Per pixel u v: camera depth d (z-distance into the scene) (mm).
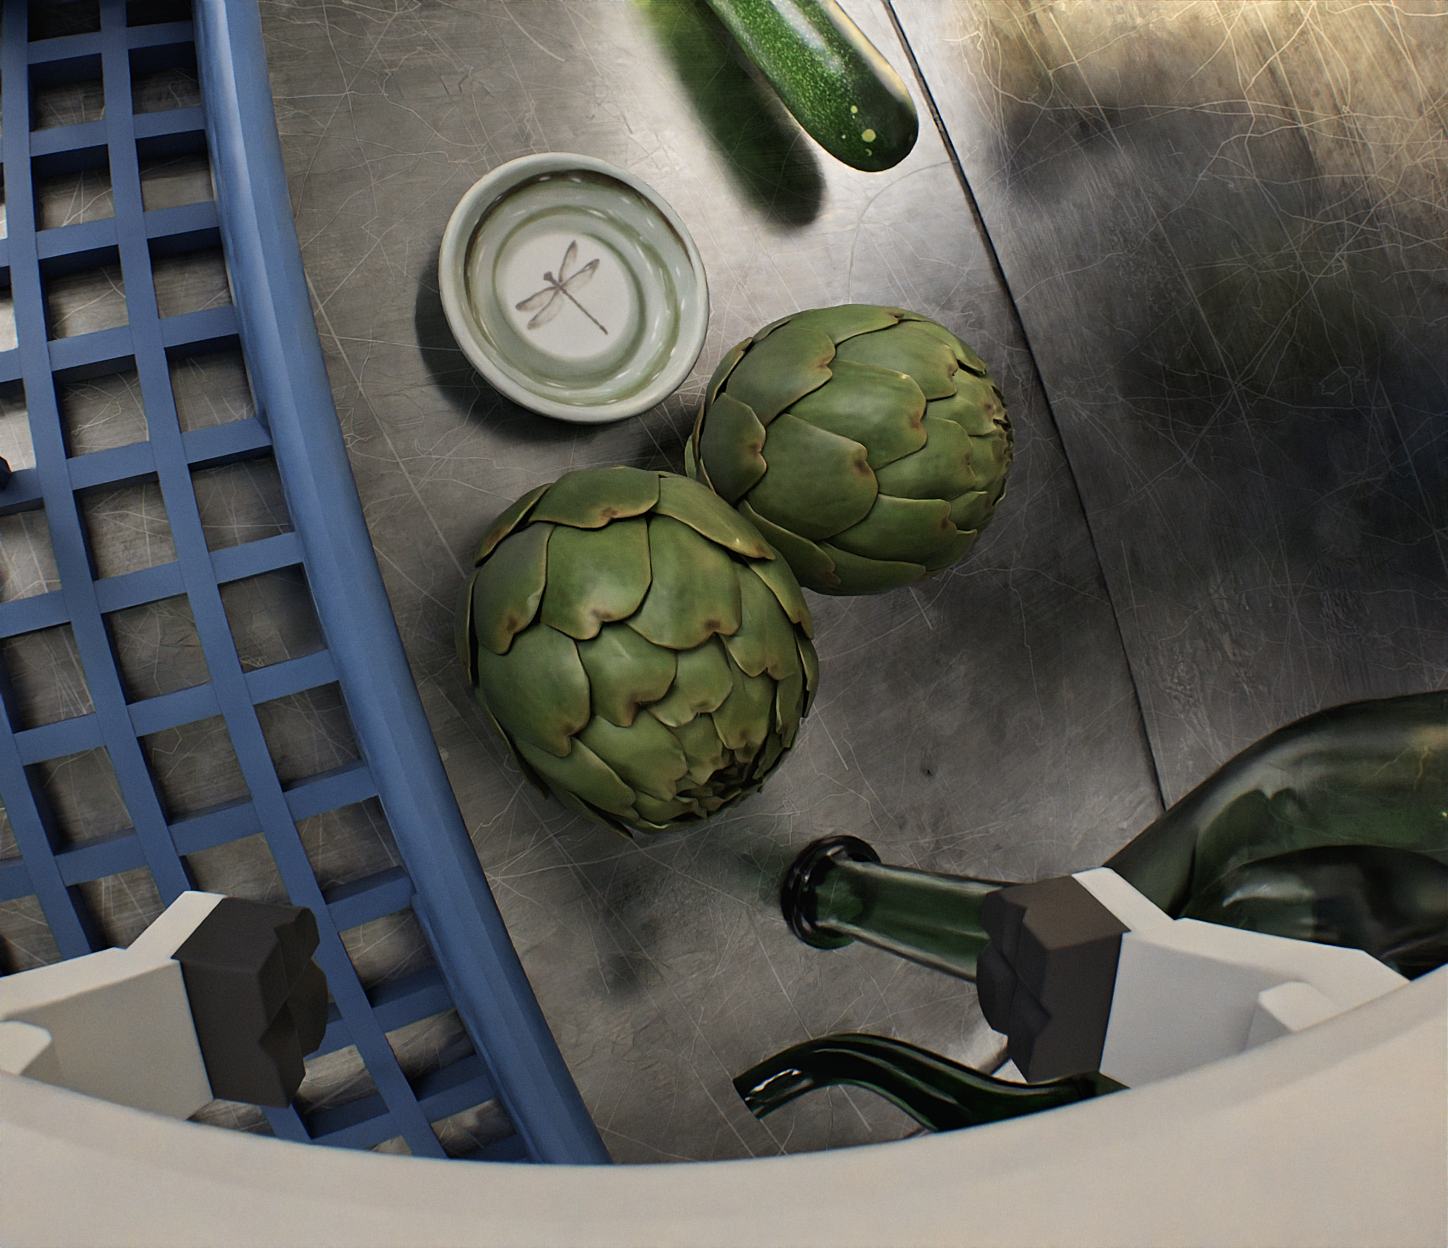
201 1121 184
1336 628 309
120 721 203
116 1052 56
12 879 174
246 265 178
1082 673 391
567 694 195
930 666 351
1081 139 379
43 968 57
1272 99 298
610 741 194
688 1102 253
